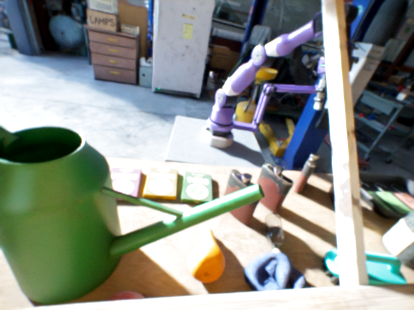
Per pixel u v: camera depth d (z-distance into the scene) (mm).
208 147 912
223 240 468
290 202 621
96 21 3231
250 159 896
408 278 479
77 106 2725
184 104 3521
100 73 3640
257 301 69
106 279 354
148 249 418
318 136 2235
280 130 3381
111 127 2447
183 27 3114
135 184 544
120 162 624
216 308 65
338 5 106
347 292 78
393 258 413
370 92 3004
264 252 463
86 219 265
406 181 817
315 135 2222
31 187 220
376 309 75
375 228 598
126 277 367
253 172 715
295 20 9870
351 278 84
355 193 89
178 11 2993
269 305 69
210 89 4590
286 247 485
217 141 905
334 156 97
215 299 67
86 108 2726
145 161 652
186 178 603
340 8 106
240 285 393
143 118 2798
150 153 2163
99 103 2927
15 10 3727
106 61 3546
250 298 69
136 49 3588
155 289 360
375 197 721
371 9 1597
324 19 111
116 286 353
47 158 324
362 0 1626
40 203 223
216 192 596
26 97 2663
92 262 308
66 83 3309
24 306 311
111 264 352
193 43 3255
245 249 460
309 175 618
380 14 1525
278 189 530
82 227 266
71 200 239
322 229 554
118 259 373
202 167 683
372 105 2964
